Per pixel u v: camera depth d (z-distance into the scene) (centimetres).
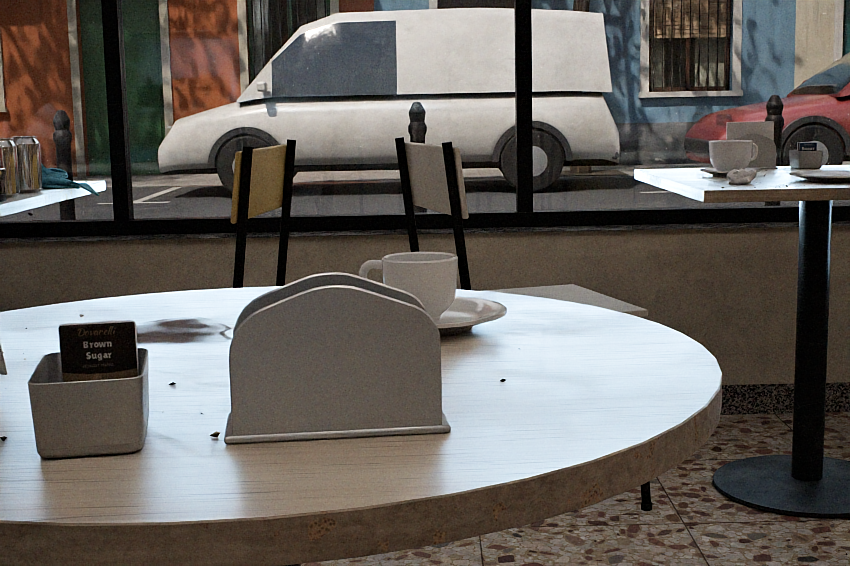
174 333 98.8
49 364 70.9
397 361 67.1
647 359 85.7
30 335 99.6
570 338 93.7
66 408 63.7
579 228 338.2
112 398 64.1
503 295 114.6
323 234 336.8
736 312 338.7
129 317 107.0
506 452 64.1
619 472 64.1
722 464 297.8
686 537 249.4
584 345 91.0
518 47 336.9
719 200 232.8
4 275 338.3
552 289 289.6
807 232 267.2
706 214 344.3
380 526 56.4
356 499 57.1
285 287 70.7
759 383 342.0
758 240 335.3
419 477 60.2
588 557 239.9
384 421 67.5
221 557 54.9
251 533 54.9
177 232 346.0
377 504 56.3
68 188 276.4
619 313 103.9
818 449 274.5
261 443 66.7
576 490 61.8
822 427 274.3
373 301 66.4
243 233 246.5
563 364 84.7
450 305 103.4
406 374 67.2
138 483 60.1
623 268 336.9
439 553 243.8
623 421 69.6
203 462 63.4
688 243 335.6
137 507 56.5
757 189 232.7
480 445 65.5
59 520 54.9
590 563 236.8
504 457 63.2
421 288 95.7
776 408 343.2
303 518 55.3
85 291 338.9
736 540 247.0
